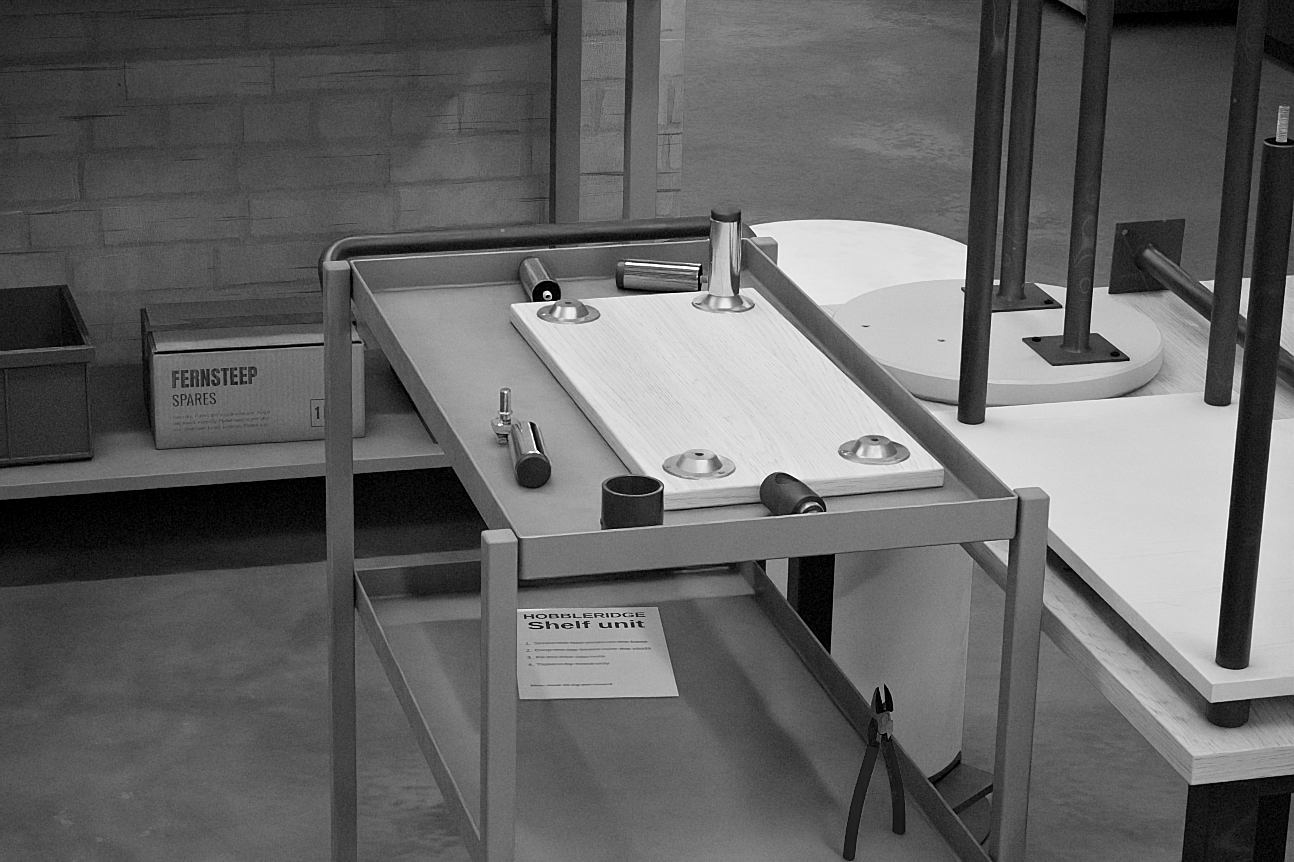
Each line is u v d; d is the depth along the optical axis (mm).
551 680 2923
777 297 2990
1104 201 6399
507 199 4880
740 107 7078
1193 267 5971
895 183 6495
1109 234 6172
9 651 4173
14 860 3620
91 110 4661
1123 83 7380
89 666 4133
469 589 3124
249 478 4373
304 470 4391
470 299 2975
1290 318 3240
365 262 2980
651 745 2800
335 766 3131
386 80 4764
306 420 4460
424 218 4854
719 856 2603
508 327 2896
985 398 2772
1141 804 3820
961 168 6619
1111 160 6709
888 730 2590
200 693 4061
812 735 2827
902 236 3641
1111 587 2428
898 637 3567
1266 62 7620
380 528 4617
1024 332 3078
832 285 3457
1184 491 2628
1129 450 2720
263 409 4440
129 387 4673
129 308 4778
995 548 2621
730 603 3109
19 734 3934
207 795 3787
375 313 2853
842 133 6876
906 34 7824
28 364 4298
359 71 4748
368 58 4744
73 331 4457
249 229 4786
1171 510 2586
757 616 3080
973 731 4005
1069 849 3704
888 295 3183
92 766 3854
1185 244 6117
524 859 2590
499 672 2352
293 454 4420
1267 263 2178
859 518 2392
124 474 4330
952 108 7113
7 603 4324
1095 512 2578
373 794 3799
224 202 4762
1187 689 2361
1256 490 2236
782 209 6289
